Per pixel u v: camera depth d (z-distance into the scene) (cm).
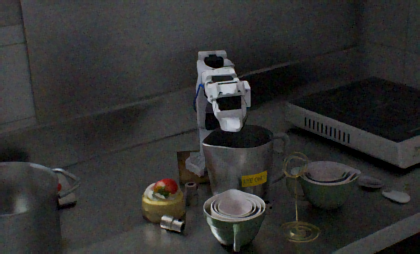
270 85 171.6
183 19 151.9
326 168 124.3
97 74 143.0
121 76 146.5
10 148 134.9
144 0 144.8
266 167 119.4
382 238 116.5
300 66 176.0
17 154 136.2
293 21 171.8
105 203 127.2
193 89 157.4
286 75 173.9
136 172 139.4
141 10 145.0
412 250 173.2
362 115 148.6
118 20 142.4
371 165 139.5
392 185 131.0
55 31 135.0
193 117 159.7
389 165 139.3
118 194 130.5
